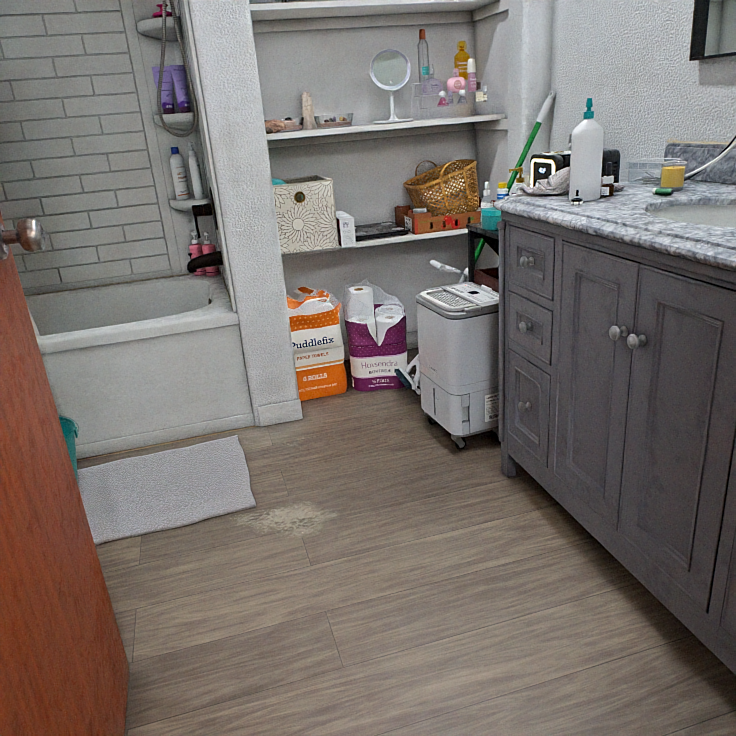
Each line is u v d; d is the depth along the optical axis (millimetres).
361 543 1797
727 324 1078
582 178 1550
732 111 1638
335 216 2571
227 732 1274
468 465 2139
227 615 1575
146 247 2923
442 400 2205
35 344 1124
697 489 1213
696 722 1218
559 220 1469
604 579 1592
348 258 2968
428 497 1982
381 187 2899
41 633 893
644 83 1921
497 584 1604
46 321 2840
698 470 1215
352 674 1382
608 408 1446
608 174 1609
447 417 2194
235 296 2340
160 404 2406
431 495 1991
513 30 2357
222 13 2016
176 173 2787
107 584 1716
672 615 1467
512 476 2056
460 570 1662
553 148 2442
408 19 2673
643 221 1288
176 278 2954
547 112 2379
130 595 1669
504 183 2284
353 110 2753
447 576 1645
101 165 2760
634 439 1378
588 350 1501
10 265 1057
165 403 2411
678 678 1311
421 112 2835
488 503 1929
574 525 1800
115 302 2895
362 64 2700
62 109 2651
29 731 788
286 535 1857
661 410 1288
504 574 1636
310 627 1517
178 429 2454
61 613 1001
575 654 1386
